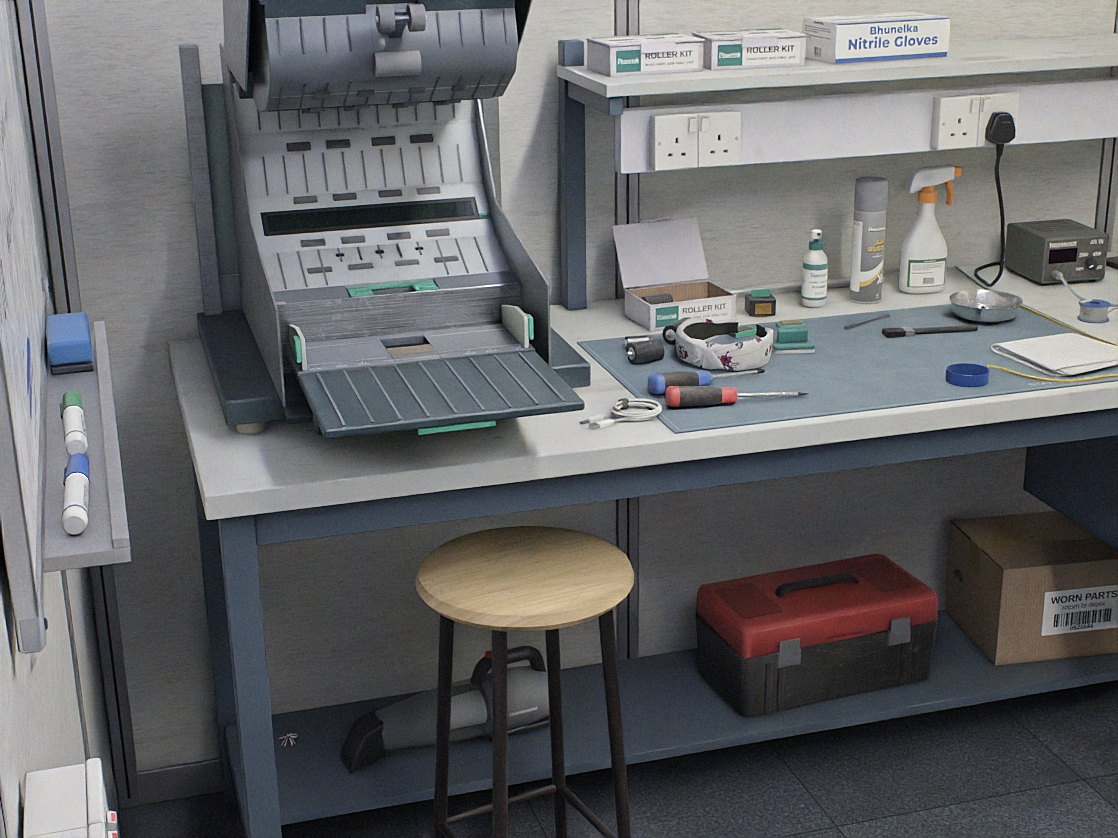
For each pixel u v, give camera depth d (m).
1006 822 2.851
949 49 2.793
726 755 3.076
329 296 2.292
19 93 1.729
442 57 2.125
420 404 2.019
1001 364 2.469
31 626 0.999
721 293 2.760
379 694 3.017
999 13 2.926
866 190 2.749
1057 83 2.732
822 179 2.933
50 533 1.184
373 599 2.950
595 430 2.226
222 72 2.489
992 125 2.672
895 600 2.888
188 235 2.641
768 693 2.840
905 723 3.177
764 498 3.118
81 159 2.555
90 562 1.154
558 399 2.034
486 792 2.969
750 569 3.162
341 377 2.135
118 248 2.616
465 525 2.955
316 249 2.389
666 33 2.655
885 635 2.895
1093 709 3.217
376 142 2.460
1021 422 2.386
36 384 1.401
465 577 2.301
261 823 2.229
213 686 2.916
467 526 2.956
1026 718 3.188
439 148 2.483
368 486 2.082
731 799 2.934
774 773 3.013
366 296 2.293
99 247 2.607
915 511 3.228
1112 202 3.120
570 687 2.969
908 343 2.582
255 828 2.229
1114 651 3.058
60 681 1.542
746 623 2.808
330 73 2.096
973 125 2.677
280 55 2.061
